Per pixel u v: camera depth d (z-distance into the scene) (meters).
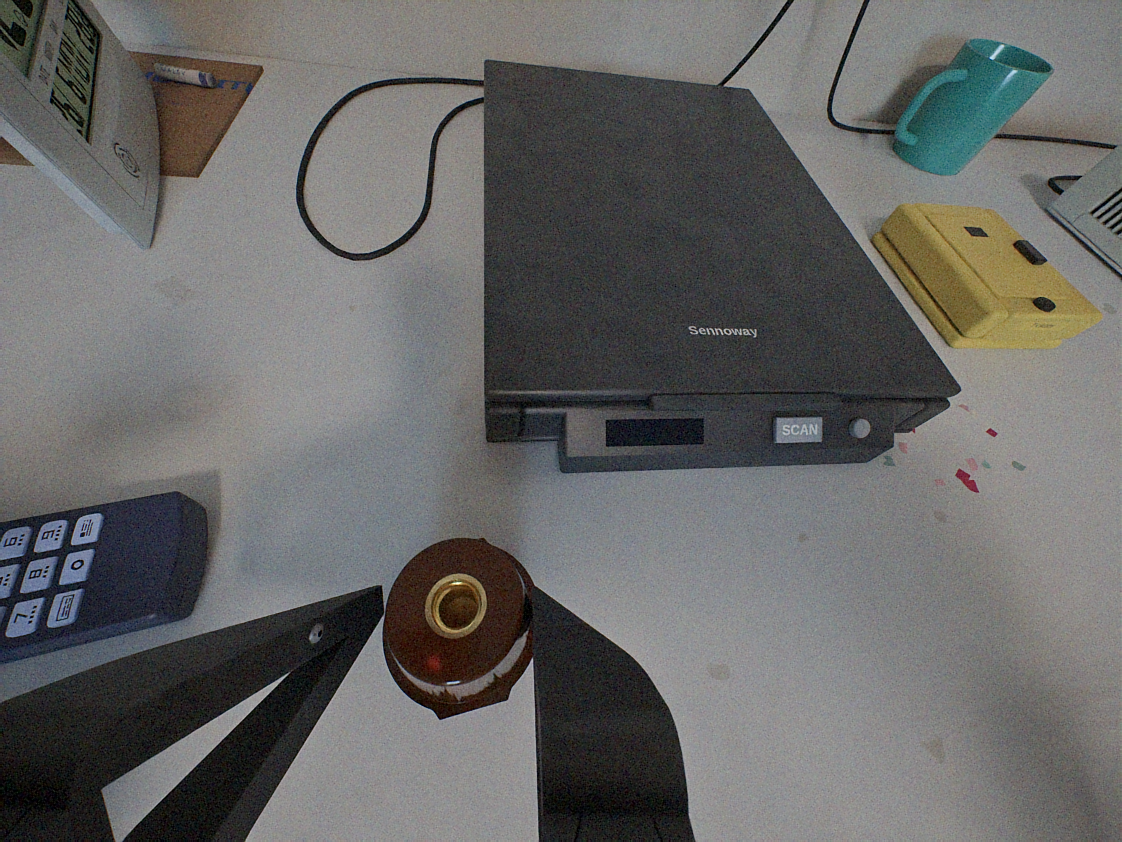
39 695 0.066
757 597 0.199
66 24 0.262
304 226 0.294
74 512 0.163
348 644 0.117
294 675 0.107
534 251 0.244
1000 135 0.531
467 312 0.270
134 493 0.189
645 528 0.210
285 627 0.096
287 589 0.176
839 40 0.445
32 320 0.228
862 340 0.238
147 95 0.321
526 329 0.211
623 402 0.206
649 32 0.425
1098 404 0.298
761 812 0.158
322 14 0.392
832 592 0.204
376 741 0.155
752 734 0.170
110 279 0.249
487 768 0.154
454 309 0.270
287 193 0.310
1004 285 0.297
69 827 0.057
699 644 0.185
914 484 0.243
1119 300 0.372
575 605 0.187
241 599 0.173
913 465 0.250
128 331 0.232
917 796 0.166
